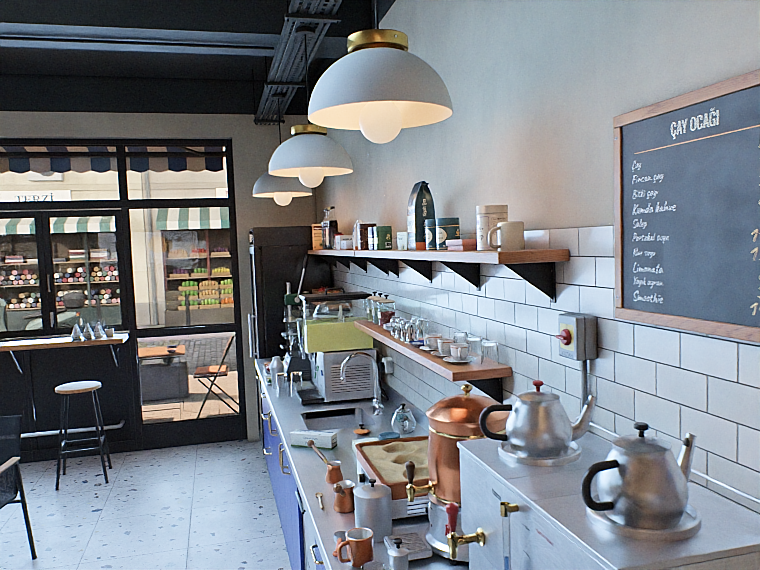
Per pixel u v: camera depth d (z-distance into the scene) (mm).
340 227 4817
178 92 5543
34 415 5522
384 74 1678
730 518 1050
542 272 1781
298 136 3124
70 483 4990
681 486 1011
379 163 3605
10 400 5477
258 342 5073
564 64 1695
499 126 2093
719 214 1174
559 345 1661
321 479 2405
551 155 1784
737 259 1139
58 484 4858
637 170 1394
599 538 997
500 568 1296
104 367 5647
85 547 3894
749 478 1157
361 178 4057
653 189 1346
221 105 5637
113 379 5671
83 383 5101
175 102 5542
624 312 1456
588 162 1611
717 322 1187
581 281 1655
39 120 5291
